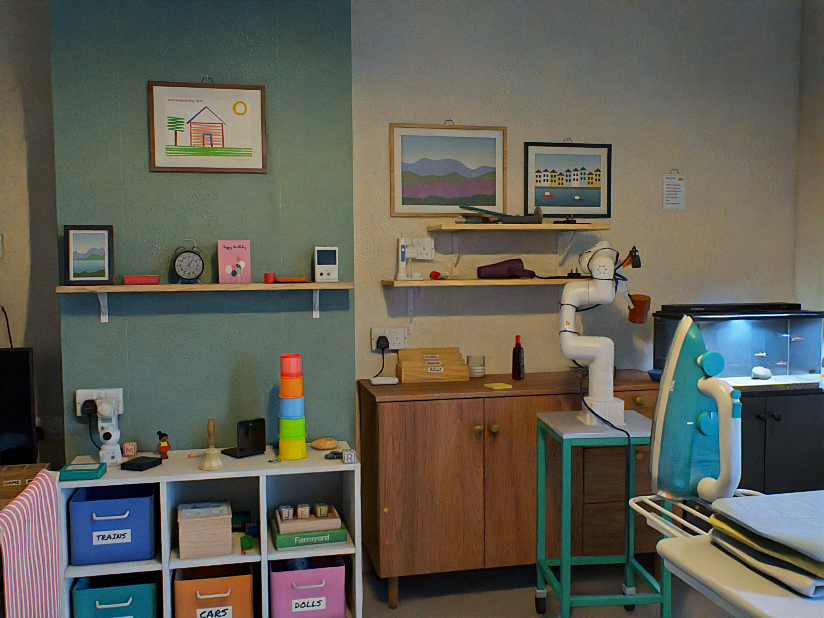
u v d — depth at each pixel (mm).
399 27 3116
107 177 2636
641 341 3431
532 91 3252
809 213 3476
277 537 2501
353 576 2597
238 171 2713
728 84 3444
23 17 2822
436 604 2898
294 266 2789
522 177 3266
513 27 3218
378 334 3141
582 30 3283
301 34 2744
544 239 3304
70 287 2492
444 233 3209
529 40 3236
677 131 3406
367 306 3158
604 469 2953
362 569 3207
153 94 2641
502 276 3189
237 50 2701
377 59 3105
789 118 3520
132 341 2686
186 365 2729
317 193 2790
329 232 2808
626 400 2954
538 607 2794
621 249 3383
